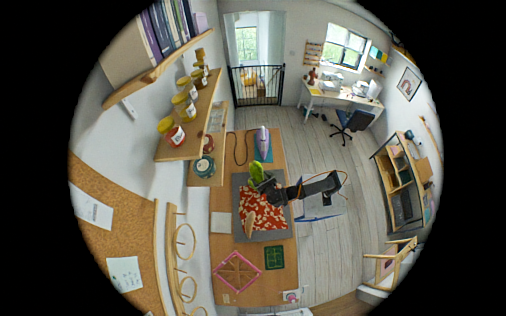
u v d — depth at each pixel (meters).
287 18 1.126
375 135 2.303
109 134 0.197
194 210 0.706
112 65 0.110
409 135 1.147
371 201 1.693
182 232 0.529
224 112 0.882
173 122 0.350
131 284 0.133
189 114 0.438
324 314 0.875
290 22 1.185
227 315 0.670
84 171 0.110
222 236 0.841
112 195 0.194
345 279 1.156
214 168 0.661
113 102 0.161
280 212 0.898
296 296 0.575
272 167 1.076
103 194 0.163
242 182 1.013
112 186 0.198
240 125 2.502
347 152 2.158
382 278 0.777
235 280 0.682
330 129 2.415
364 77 1.841
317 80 2.059
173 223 0.450
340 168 2.018
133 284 0.140
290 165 2.084
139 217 0.281
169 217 0.433
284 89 2.375
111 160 0.208
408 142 1.172
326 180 0.589
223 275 0.699
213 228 0.858
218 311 0.562
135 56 0.127
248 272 0.675
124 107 0.238
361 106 2.240
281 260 0.745
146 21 0.086
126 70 0.142
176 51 0.210
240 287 0.654
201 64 0.548
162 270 0.303
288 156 2.159
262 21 3.733
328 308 0.930
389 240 1.281
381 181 1.838
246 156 1.130
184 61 0.564
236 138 1.213
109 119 0.190
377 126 2.189
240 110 2.705
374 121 2.217
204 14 0.332
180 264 0.428
